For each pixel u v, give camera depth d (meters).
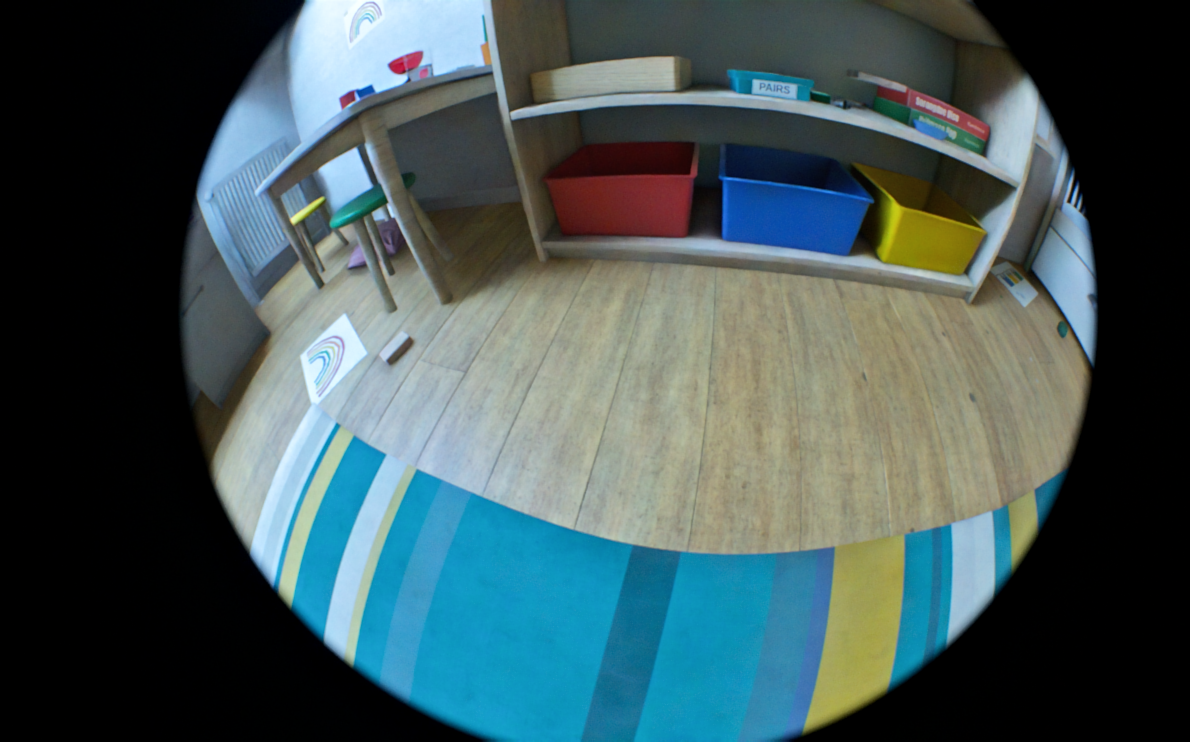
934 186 0.617
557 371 0.519
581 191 0.637
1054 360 0.332
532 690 0.157
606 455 0.407
